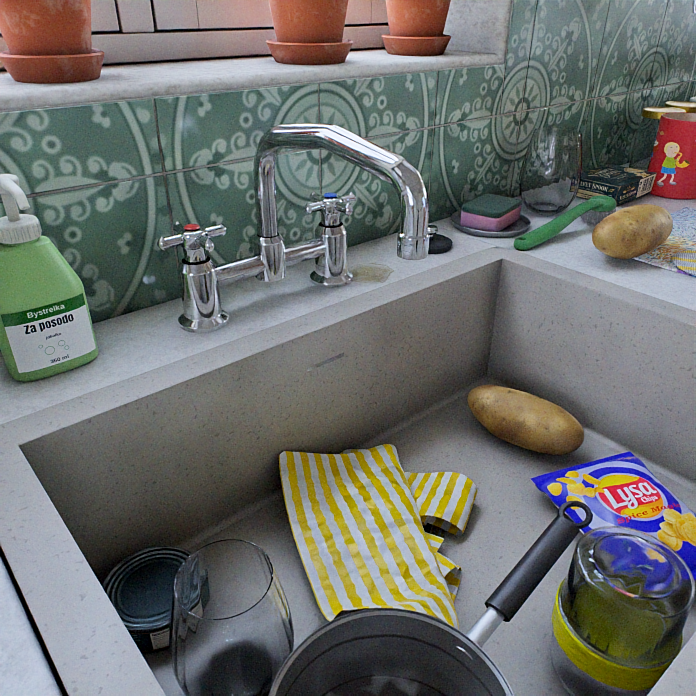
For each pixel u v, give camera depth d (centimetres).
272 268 64.6
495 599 45.4
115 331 61.3
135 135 58.6
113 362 56.2
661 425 68.3
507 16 86.2
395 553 55.5
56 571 35.4
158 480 55.1
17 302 49.7
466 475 68.8
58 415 48.4
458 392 82.6
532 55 92.2
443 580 52.9
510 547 59.9
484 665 41.5
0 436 46.1
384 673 47.9
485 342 82.8
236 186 67.9
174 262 66.5
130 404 50.3
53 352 53.0
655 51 114.9
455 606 54.1
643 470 63.7
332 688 47.0
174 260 66.4
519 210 89.8
